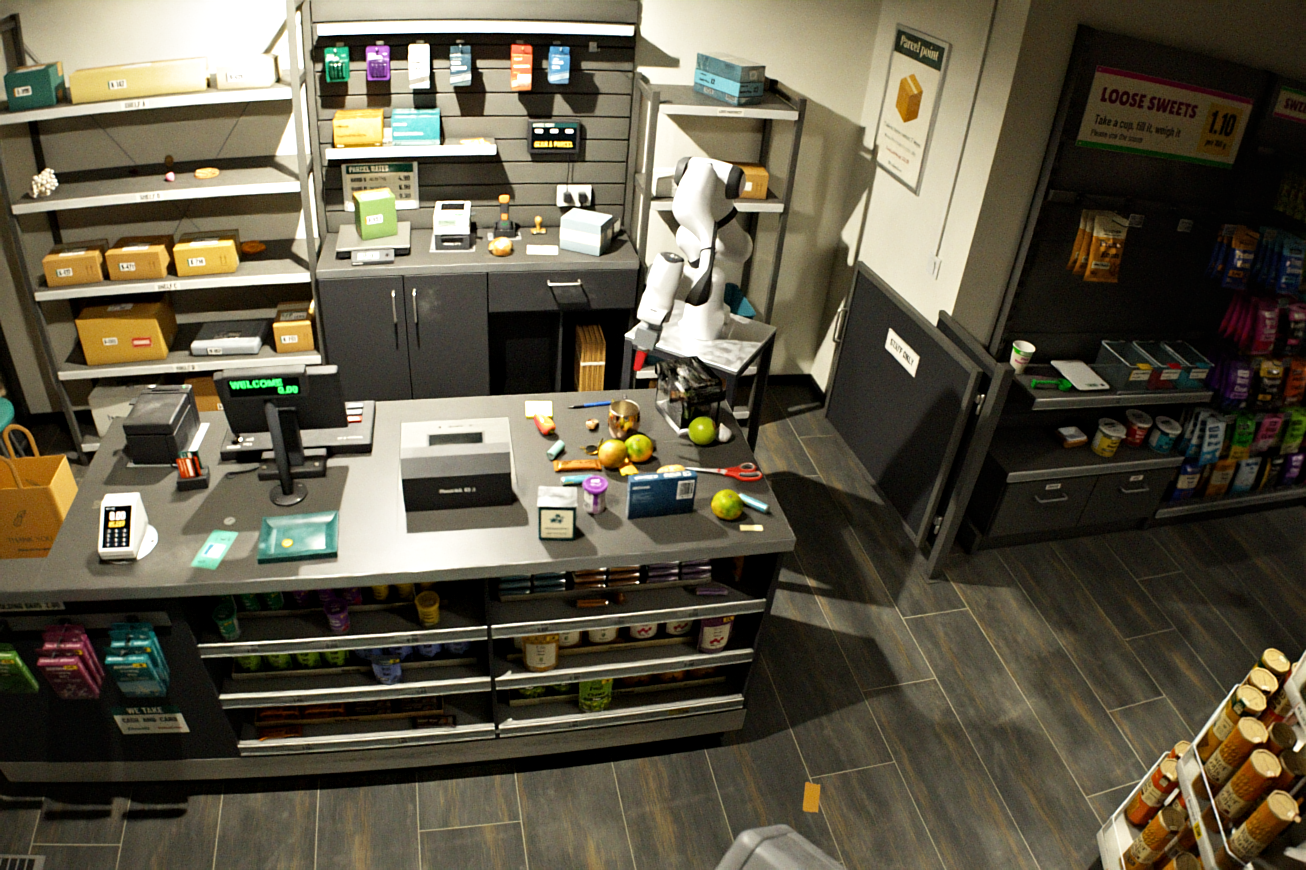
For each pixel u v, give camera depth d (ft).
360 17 9.903
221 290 11.624
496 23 9.883
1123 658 10.155
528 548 6.594
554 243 11.723
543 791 8.095
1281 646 10.449
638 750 8.611
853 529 11.872
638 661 7.669
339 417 7.000
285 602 6.839
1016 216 9.795
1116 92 8.862
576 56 10.867
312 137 10.597
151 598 5.922
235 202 10.944
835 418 12.991
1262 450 12.015
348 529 6.552
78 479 11.043
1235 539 12.417
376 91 10.515
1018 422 11.632
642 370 12.636
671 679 8.245
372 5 9.853
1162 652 10.273
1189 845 6.166
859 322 11.992
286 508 6.669
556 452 7.537
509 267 11.100
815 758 8.700
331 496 6.852
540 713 7.894
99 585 5.710
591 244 11.393
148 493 6.613
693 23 10.997
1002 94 8.937
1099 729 9.193
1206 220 10.270
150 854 6.862
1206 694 9.687
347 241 10.873
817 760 8.680
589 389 12.779
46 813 6.940
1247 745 5.377
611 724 7.970
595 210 12.245
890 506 11.617
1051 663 10.028
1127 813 6.923
